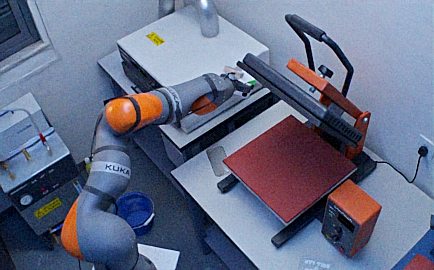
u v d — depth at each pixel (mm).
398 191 1805
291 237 1719
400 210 1745
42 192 2318
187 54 2134
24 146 2319
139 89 2351
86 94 2696
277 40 2150
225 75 1929
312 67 1585
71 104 2664
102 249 1314
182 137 2105
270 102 2389
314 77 1423
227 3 2338
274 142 1822
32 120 2130
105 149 1445
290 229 1693
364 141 1857
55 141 2351
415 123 1660
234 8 2309
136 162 3058
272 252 1684
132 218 2760
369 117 1738
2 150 2249
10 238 2720
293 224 1706
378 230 1698
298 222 1709
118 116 1445
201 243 2434
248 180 1711
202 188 1907
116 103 1454
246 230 1758
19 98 2339
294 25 1318
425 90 1528
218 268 2501
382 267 1593
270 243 1710
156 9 2655
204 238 2415
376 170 1886
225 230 1766
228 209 1829
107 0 2399
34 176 2218
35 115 2270
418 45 1447
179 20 2330
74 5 2284
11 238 2720
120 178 1419
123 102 1450
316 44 1920
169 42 2210
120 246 1334
